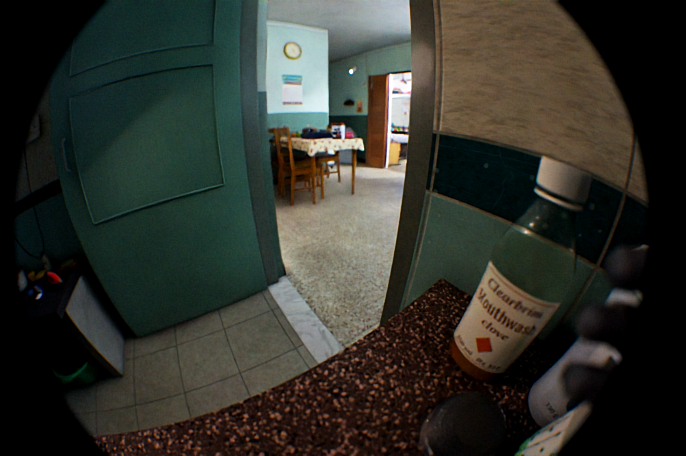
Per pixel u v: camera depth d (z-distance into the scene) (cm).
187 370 76.7
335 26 262.5
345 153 486.4
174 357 81.3
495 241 18.2
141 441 6.6
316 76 308.0
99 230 60.9
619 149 5.6
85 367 44.8
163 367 74.4
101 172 55.3
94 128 46.7
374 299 126.5
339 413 12.0
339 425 11.2
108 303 77.6
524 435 6.8
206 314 110.7
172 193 79.9
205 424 9.9
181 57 58.6
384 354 16.5
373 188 324.4
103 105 45.8
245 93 85.5
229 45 68.0
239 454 8.5
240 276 117.2
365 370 15.2
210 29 59.3
